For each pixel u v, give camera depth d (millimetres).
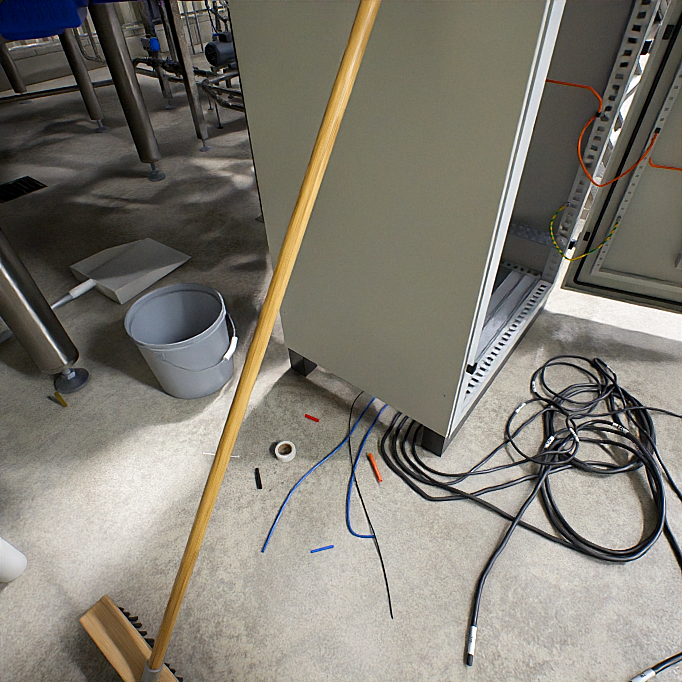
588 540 1064
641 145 1229
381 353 1119
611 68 1150
